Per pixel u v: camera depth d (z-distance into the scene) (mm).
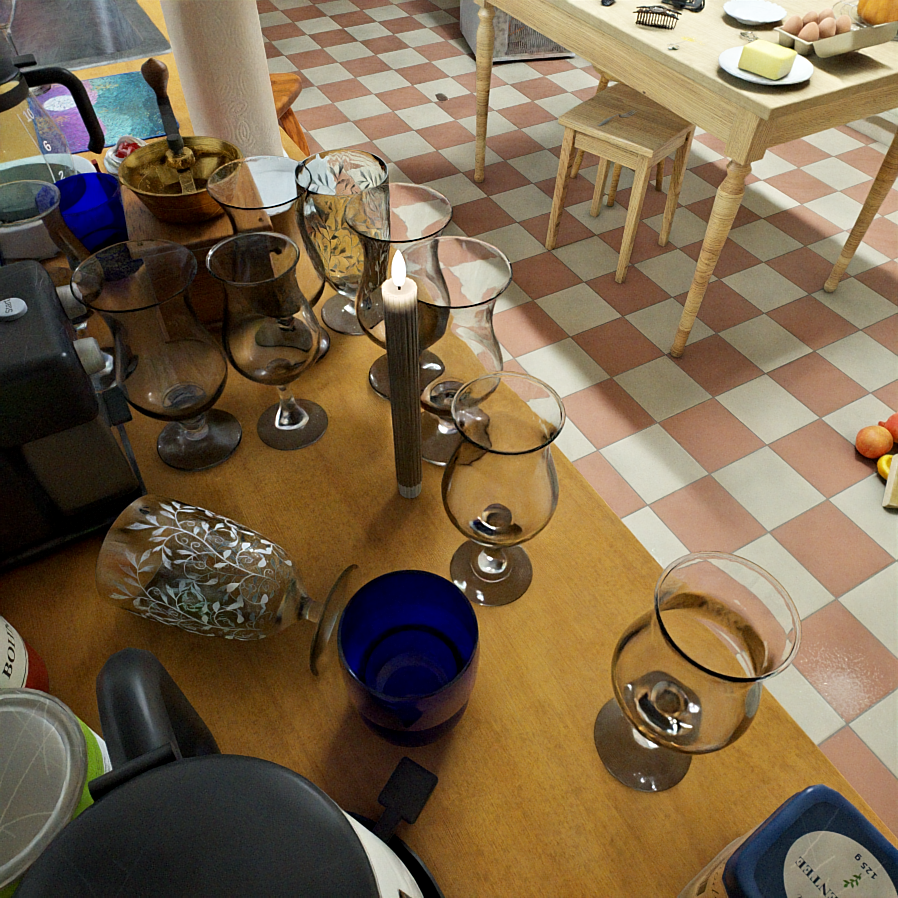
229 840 224
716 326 2146
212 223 668
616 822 435
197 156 699
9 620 517
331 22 3748
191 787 235
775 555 1616
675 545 1630
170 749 246
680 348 2022
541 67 3397
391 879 267
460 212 2546
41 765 344
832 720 1372
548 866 419
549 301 2216
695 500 1715
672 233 2474
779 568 1593
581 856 422
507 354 2052
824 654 1460
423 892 394
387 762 456
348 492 598
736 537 1646
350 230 632
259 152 923
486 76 2380
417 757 458
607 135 1996
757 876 319
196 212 649
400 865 332
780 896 314
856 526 1671
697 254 2392
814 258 2385
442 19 3796
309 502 590
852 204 2614
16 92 728
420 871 398
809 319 2173
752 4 1748
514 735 468
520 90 3225
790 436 1855
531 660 502
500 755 460
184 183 635
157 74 670
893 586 1567
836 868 321
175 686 331
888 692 1409
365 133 2934
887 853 326
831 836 330
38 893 216
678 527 1663
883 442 1755
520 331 2119
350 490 599
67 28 1424
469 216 2530
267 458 621
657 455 1807
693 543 1634
